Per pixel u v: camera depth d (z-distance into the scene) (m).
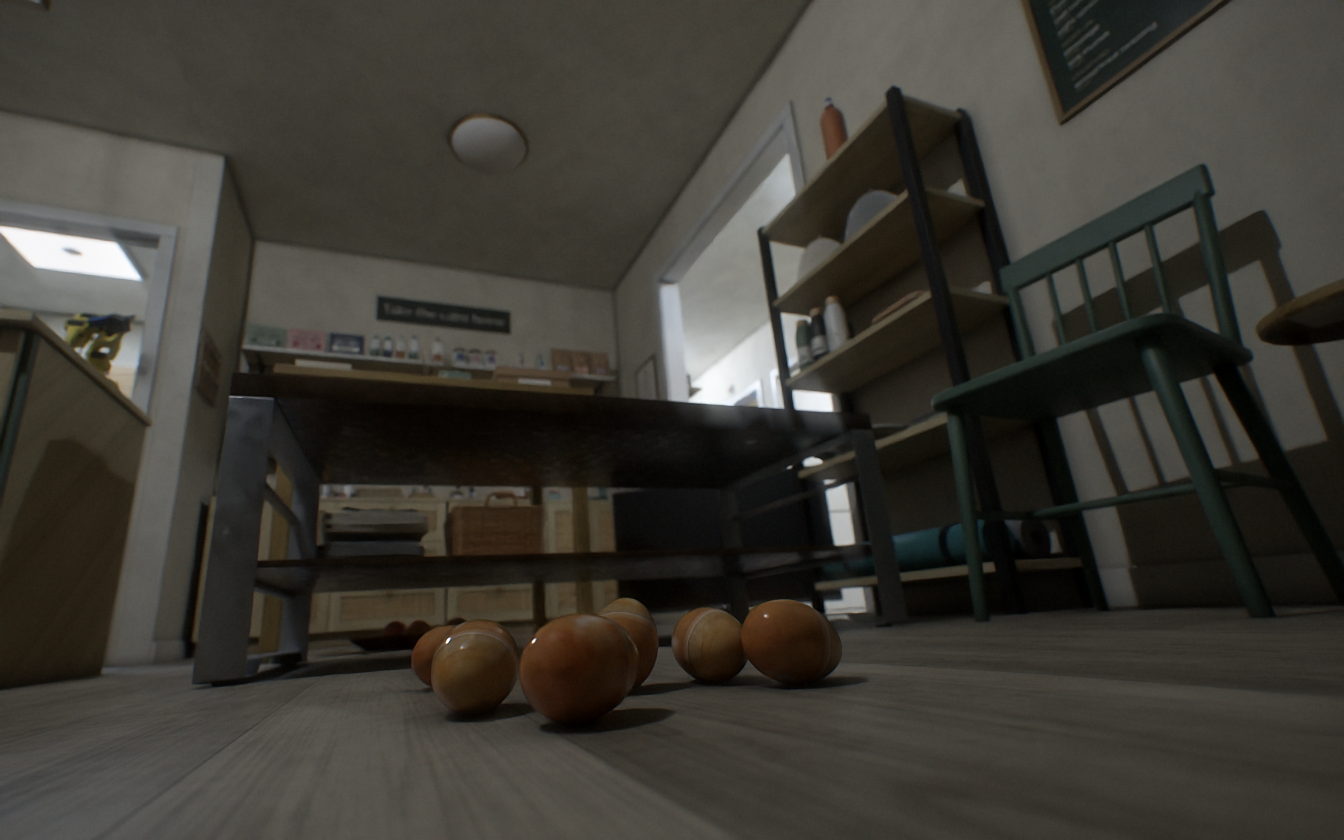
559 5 2.587
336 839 0.160
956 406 1.220
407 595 3.345
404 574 1.074
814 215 2.264
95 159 3.023
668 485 1.720
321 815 0.182
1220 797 0.151
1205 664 0.386
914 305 1.654
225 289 3.378
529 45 2.755
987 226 1.751
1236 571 0.825
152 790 0.233
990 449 1.764
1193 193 1.223
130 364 4.749
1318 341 1.054
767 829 0.145
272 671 1.083
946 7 1.982
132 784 0.247
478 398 1.018
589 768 0.216
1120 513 1.447
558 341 4.565
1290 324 1.017
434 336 4.215
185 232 3.079
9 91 2.841
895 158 1.998
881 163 2.016
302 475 1.344
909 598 1.995
